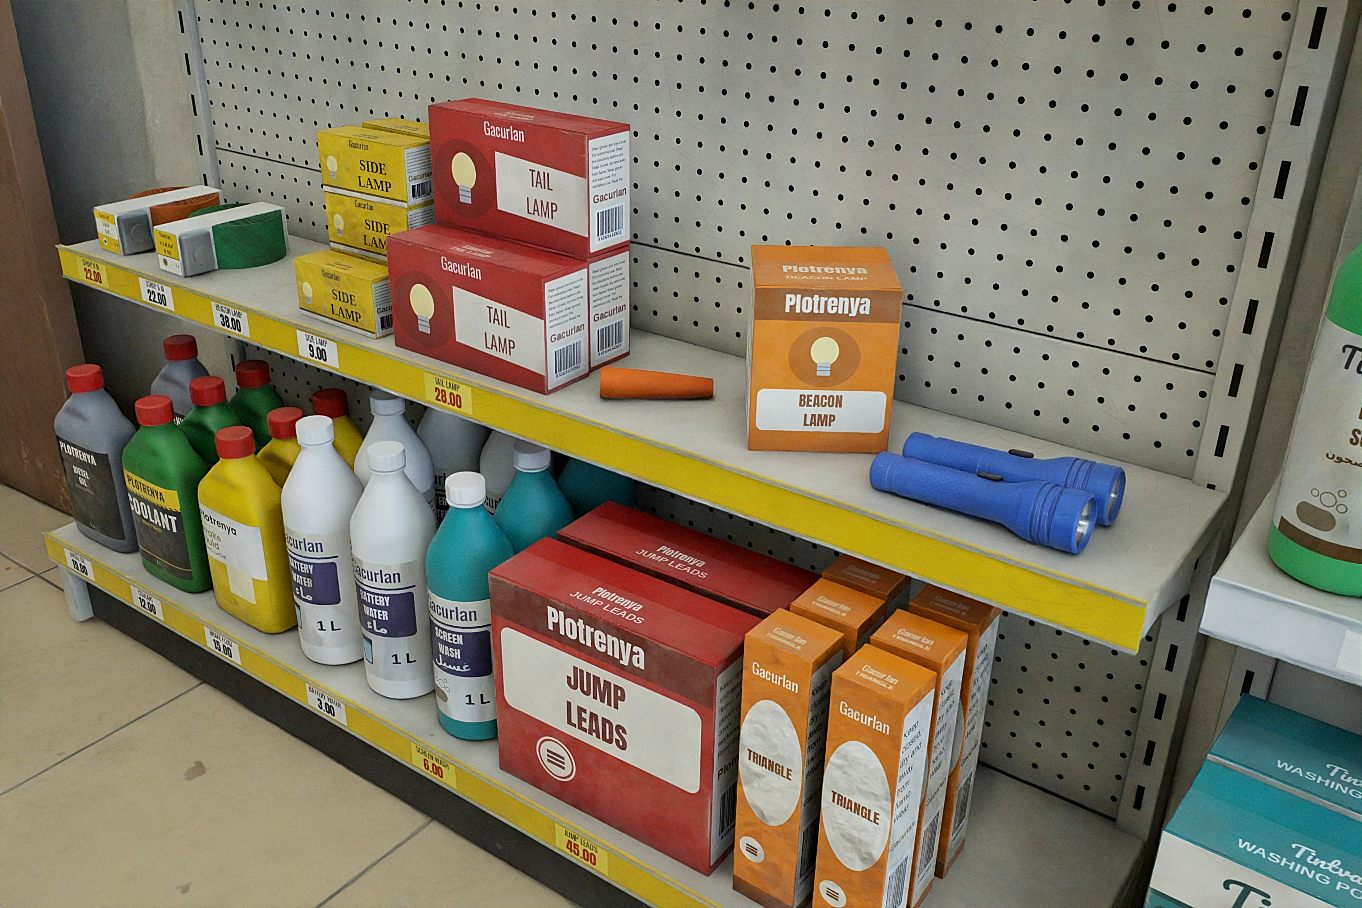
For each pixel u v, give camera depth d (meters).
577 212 1.096
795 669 0.916
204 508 1.357
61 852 1.268
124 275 1.416
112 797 1.342
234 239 1.407
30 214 1.648
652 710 1.026
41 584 1.724
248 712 1.477
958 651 0.933
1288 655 0.761
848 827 0.937
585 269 1.100
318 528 1.249
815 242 1.107
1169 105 0.892
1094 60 0.912
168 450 1.387
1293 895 0.742
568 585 1.067
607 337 1.160
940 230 1.032
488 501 1.351
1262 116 0.859
